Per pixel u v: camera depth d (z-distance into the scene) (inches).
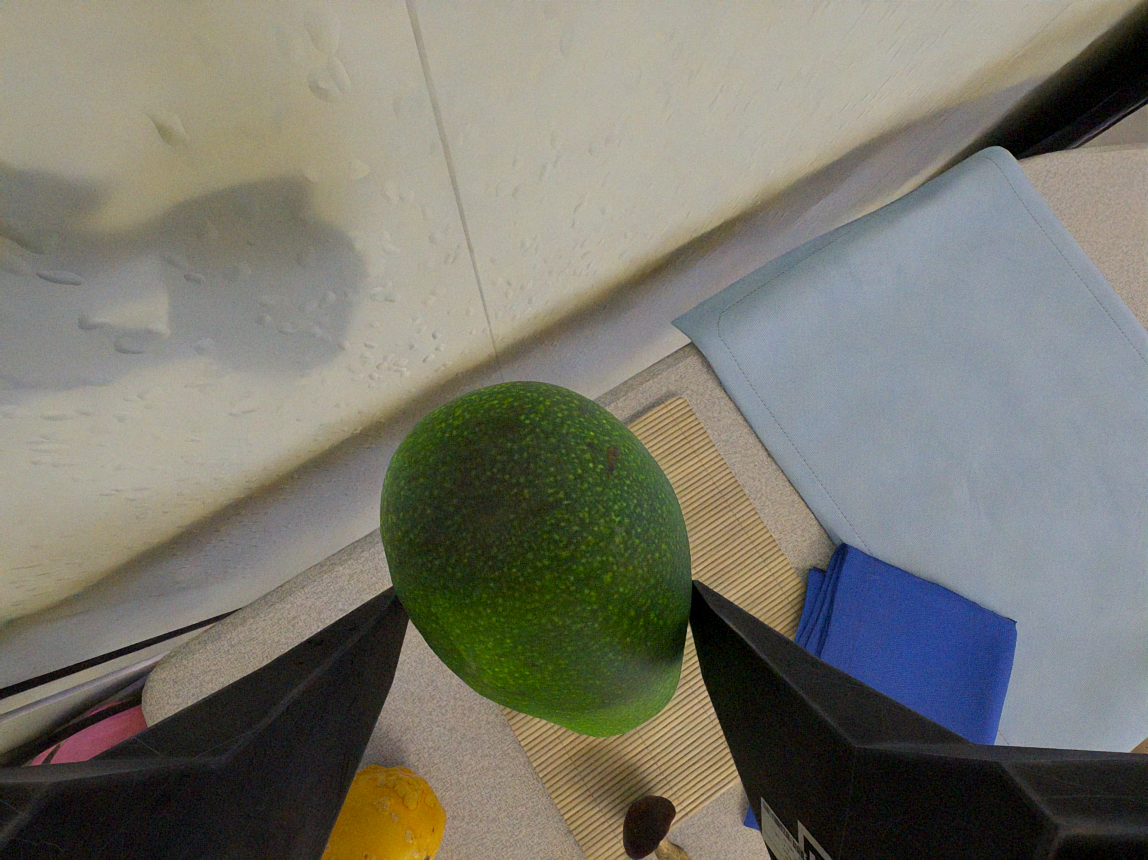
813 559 13.35
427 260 8.71
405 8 4.68
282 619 12.07
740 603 12.90
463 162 6.99
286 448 12.97
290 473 14.96
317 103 5.04
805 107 11.75
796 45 9.07
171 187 4.98
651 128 8.88
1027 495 14.03
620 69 7.06
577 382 28.59
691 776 12.26
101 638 20.52
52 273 5.11
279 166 5.44
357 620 3.87
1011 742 13.08
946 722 12.72
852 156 17.82
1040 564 13.80
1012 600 13.60
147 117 4.31
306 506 19.64
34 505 8.80
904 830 2.30
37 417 6.86
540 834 11.95
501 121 6.69
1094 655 13.58
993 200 15.08
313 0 4.21
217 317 7.06
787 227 22.43
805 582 13.26
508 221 9.03
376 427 15.56
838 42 9.83
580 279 13.77
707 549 13.00
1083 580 13.85
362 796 10.04
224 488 13.09
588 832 11.91
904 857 2.31
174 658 11.83
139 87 4.08
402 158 6.31
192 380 8.07
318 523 23.91
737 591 12.93
